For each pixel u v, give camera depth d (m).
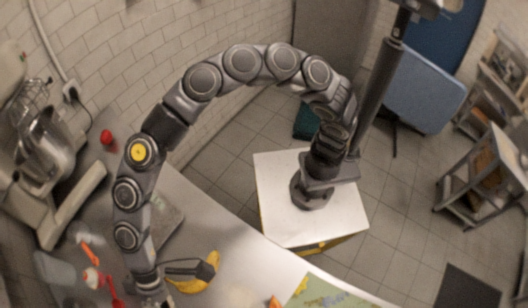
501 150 0.653
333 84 0.289
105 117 0.777
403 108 1.356
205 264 0.255
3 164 0.238
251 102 2.085
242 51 0.232
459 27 1.221
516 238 0.903
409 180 1.560
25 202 0.319
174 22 0.913
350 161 0.597
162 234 0.486
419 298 0.968
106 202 0.548
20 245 0.266
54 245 0.407
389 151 1.740
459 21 1.170
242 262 0.473
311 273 0.453
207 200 0.569
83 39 0.533
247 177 1.614
